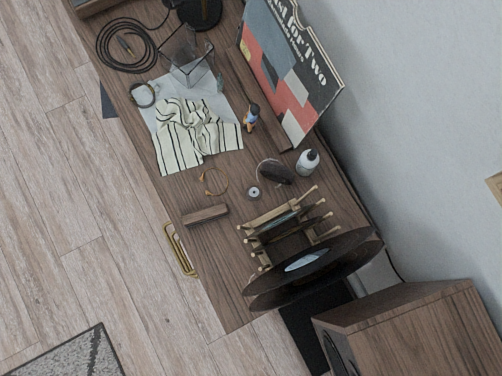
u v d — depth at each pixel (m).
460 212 0.879
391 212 1.170
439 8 0.678
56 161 1.918
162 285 1.823
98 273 1.830
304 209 1.021
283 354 1.778
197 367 1.765
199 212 1.118
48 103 1.967
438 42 0.714
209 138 1.166
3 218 1.869
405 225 1.130
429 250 1.075
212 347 1.780
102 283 1.823
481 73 0.661
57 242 1.853
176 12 1.262
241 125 1.201
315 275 0.954
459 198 0.859
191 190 1.165
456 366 0.856
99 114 1.961
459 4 0.640
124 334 1.786
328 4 0.975
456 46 0.682
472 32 0.641
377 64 0.904
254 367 1.767
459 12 0.646
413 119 0.876
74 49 2.017
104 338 1.777
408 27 0.764
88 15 1.230
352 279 1.766
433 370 0.854
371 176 1.178
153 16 1.259
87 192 1.894
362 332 0.866
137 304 1.808
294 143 1.161
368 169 1.175
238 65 1.210
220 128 1.174
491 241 0.831
